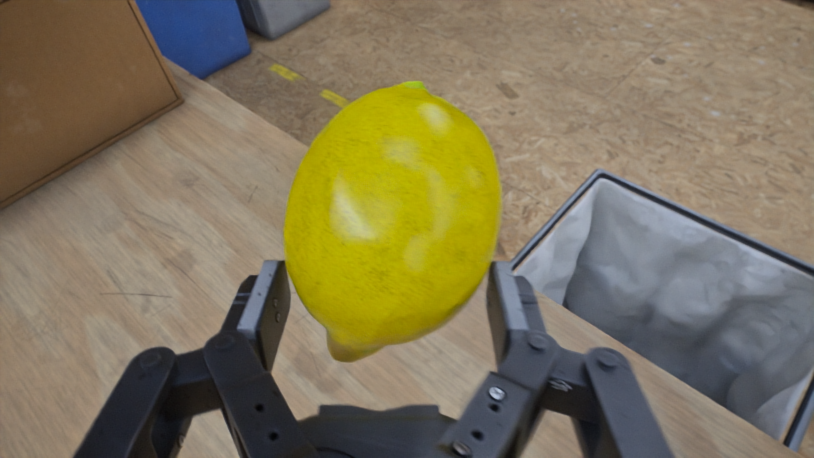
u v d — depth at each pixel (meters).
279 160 0.541
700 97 1.925
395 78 2.142
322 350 0.397
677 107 1.898
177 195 0.518
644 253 0.976
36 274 0.465
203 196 0.514
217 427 0.365
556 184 1.696
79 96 0.527
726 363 1.045
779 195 1.601
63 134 0.532
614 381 0.137
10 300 0.449
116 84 0.549
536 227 1.587
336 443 0.122
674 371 1.143
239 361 0.142
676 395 0.357
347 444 0.122
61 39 0.492
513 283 0.173
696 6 2.326
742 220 1.550
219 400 0.150
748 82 1.960
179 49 2.089
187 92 0.632
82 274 0.462
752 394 0.919
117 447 0.120
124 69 0.548
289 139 0.562
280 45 2.369
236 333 0.151
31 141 0.513
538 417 0.151
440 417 0.129
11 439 0.371
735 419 0.345
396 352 0.392
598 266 1.122
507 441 0.119
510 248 1.542
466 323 0.404
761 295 0.880
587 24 2.300
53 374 0.401
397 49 2.281
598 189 0.997
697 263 0.954
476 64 2.166
